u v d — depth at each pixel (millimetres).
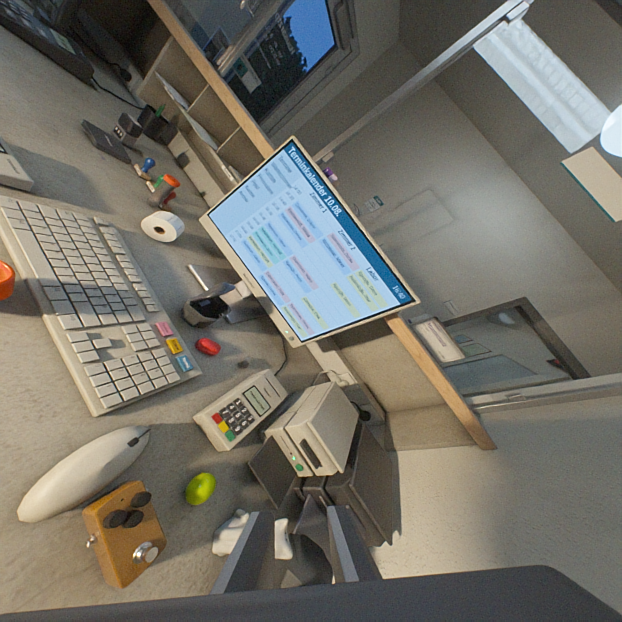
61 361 257
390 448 584
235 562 52
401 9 1652
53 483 189
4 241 278
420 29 1624
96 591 188
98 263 340
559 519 318
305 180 442
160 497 254
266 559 59
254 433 403
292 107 2085
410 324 666
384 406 762
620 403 462
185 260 541
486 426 544
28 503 179
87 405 250
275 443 380
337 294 476
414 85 522
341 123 2153
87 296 304
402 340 503
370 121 576
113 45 881
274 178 465
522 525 328
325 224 449
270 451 363
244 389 387
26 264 277
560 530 307
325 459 357
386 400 755
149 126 753
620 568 255
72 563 187
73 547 192
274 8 599
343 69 1929
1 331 234
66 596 177
